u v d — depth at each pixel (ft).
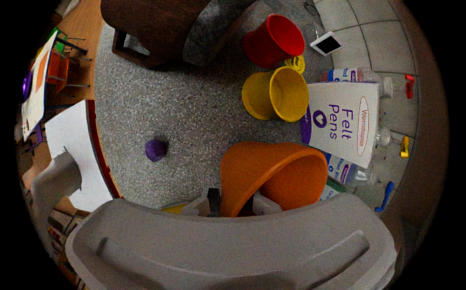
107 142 0.446
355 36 0.445
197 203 0.277
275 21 0.416
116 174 0.495
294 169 0.554
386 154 0.446
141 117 0.502
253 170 0.311
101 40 0.262
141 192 0.572
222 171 0.552
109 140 0.450
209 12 0.180
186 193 0.668
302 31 0.661
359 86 0.299
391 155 0.389
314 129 0.693
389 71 0.275
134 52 0.366
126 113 0.466
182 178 0.641
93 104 0.666
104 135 0.431
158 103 0.519
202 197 0.308
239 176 0.335
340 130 0.492
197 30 0.217
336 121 0.503
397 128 0.321
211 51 0.286
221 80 0.591
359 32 0.378
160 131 0.552
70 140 0.482
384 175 0.445
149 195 0.593
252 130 0.707
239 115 0.663
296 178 0.550
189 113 0.581
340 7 0.373
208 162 0.668
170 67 0.494
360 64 0.546
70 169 0.433
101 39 0.259
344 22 0.459
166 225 0.165
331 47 0.591
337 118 0.491
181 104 0.558
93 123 0.689
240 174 0.338
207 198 0.307
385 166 0.447
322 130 0.627
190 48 0.270
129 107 0.466
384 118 0.451
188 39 0.239
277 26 0.460
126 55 0.338
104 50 0.301
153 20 0.164
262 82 0.480
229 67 0.586
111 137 0.453
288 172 0.595
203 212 0.291
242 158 0.440
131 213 0.166
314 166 0.426
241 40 0.563
